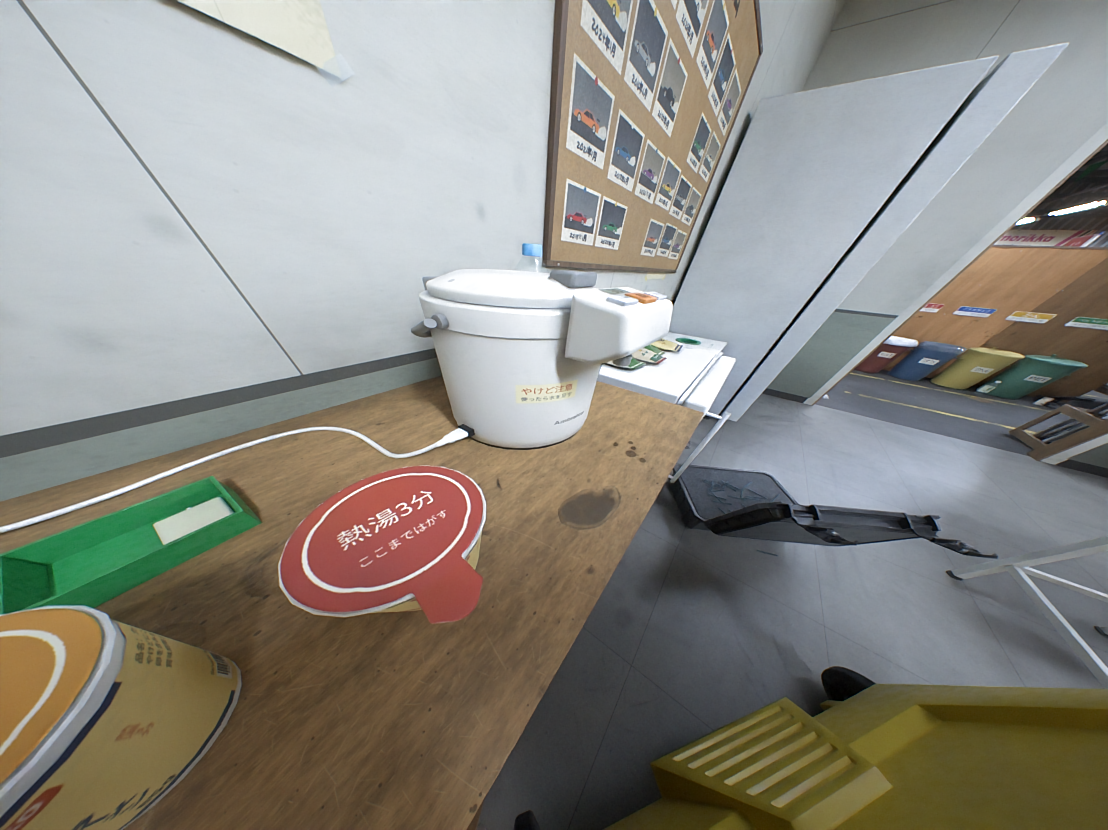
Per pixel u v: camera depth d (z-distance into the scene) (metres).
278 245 0.283
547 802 0.507
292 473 0.285
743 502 1.054
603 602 0.813
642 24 0.470
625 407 0.468
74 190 0.194
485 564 0.214
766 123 1.004
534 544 0.232
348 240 0.325
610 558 0.225
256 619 0.173
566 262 0.638
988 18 1.081
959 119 0.805
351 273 0.343
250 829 0.112
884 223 0.984
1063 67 1.057
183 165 0.221
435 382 0.507
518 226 0.500
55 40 0.168
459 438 0.317
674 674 0.679
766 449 1.591
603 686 0.651
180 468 0.276
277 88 0.236
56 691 0.084
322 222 0.300
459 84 0.329
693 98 0.696
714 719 0.615
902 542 1.075
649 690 0.650
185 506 0.238
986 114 0.779
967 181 1.296
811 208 1.059
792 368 2.122
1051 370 2.401
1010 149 1.199
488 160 0.400
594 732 0.586
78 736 0.082
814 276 1.161
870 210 0.985
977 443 1.821
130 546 0.207
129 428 0.270
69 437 0.246
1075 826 0.231
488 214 0.443
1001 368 2.578
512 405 0.280
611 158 0.581
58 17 0.166
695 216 1.139
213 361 0.291
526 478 0.301
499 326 0.213
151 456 0.291
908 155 0.883
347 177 0.297
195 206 0.235
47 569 0.189
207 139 0.223
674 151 0.756
